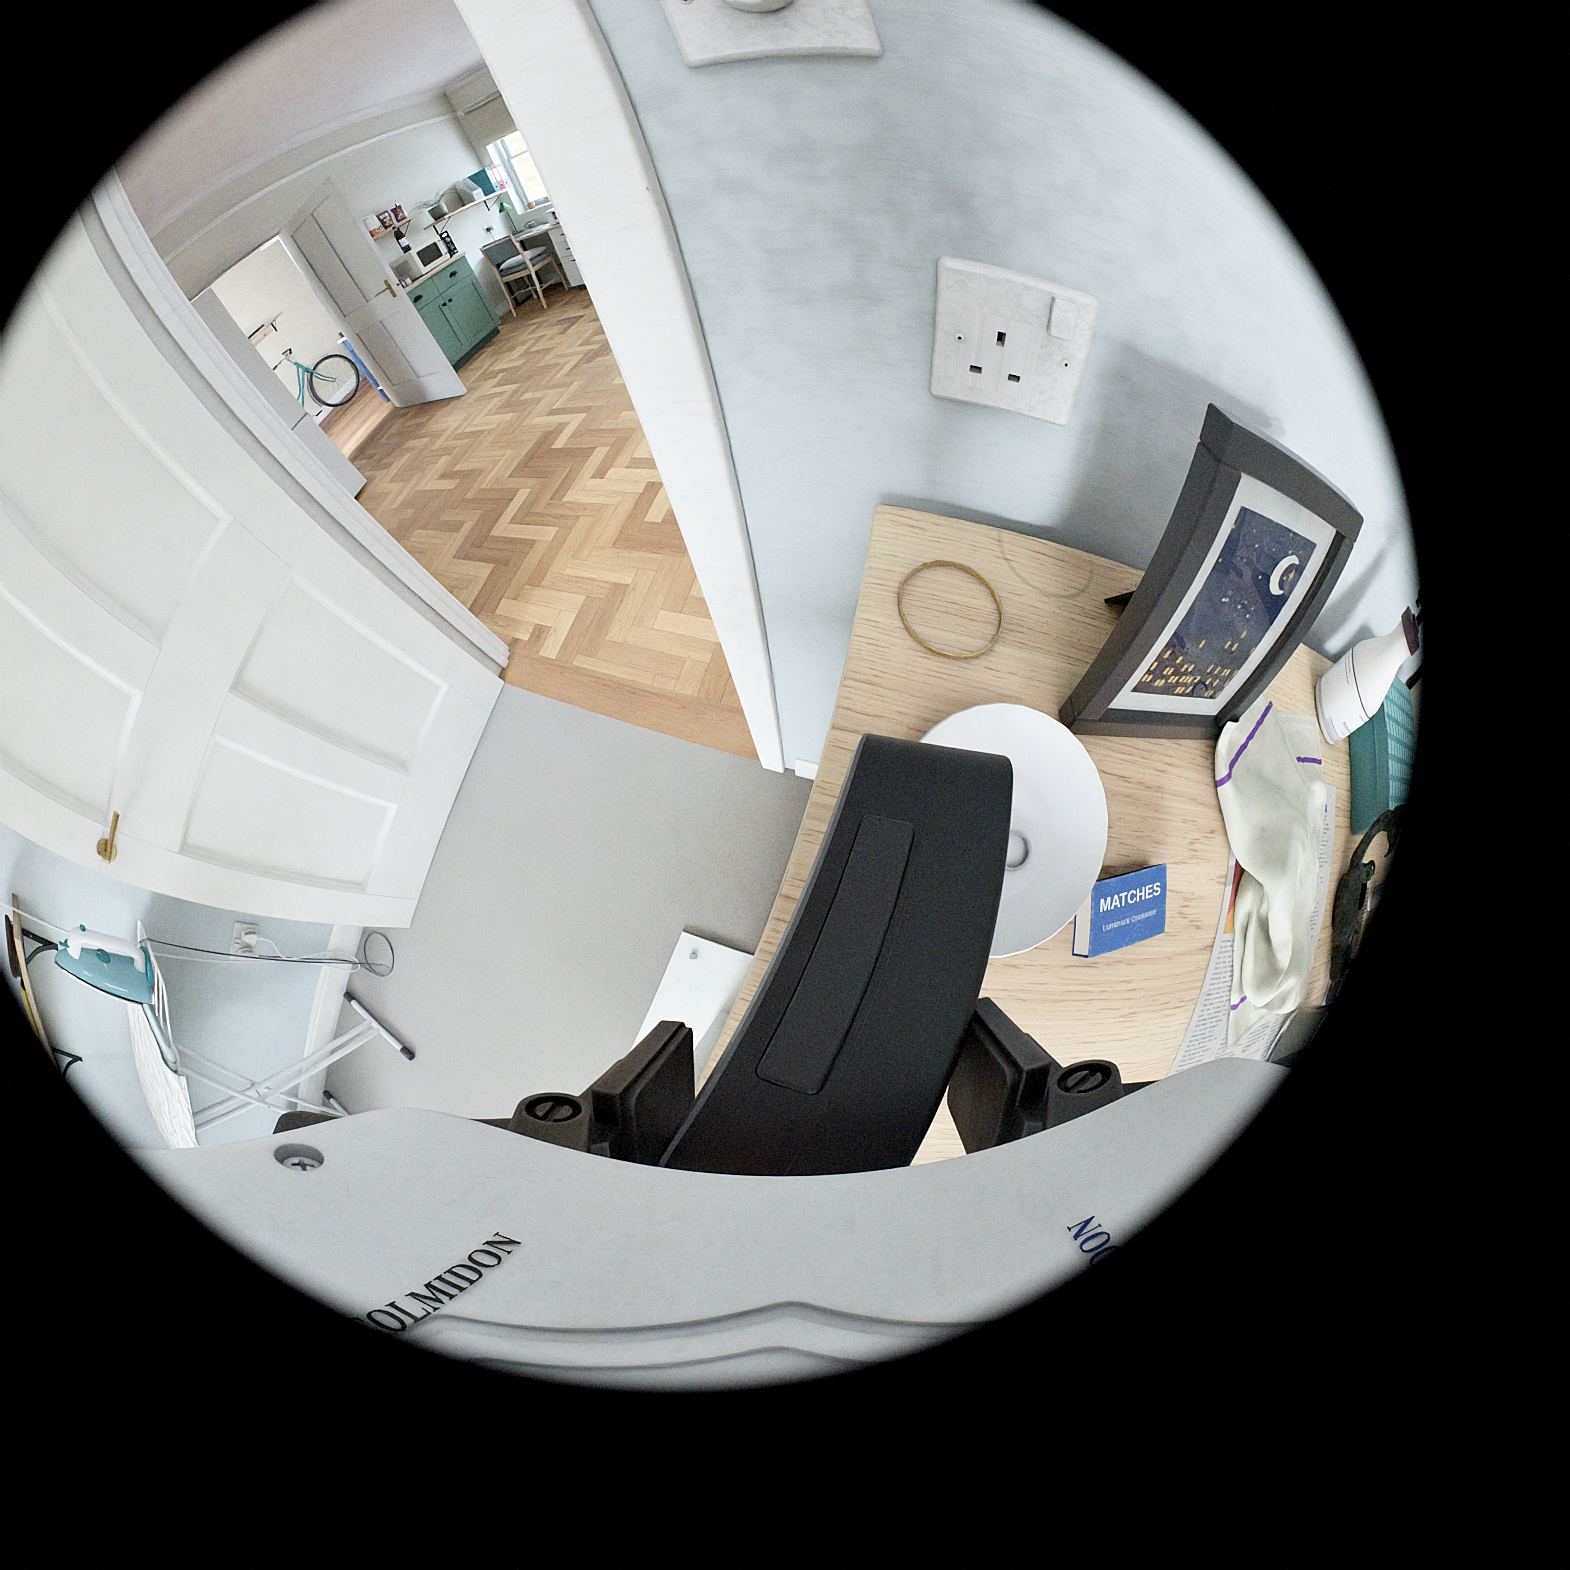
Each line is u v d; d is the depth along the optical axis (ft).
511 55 0.222
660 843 3.711
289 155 3.168
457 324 9.473
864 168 0.376
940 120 0.243
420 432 8.844
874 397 0.770
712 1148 0.167
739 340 0.768
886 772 0.360
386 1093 2.799
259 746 2.323
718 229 0.562
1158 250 0.202
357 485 8.089
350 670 3.077
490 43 0.187
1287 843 0.227
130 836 1.259
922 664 0.755
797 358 0.761
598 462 6.283
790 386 0.827
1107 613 0.680
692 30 0.192
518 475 6.682
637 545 5.309
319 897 2.768
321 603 2.742
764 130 0.365
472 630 4.387
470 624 4.394
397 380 9.228
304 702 2.704
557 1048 2.975
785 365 0.785
